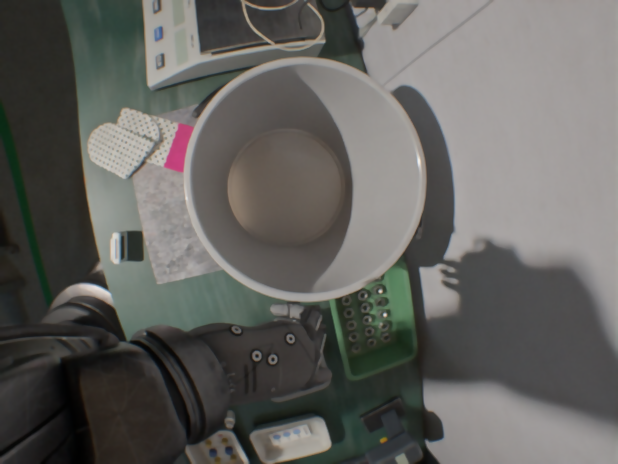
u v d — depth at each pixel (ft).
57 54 3.657
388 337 2.047
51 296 3.836
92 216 1.666
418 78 1.459
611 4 0.576
